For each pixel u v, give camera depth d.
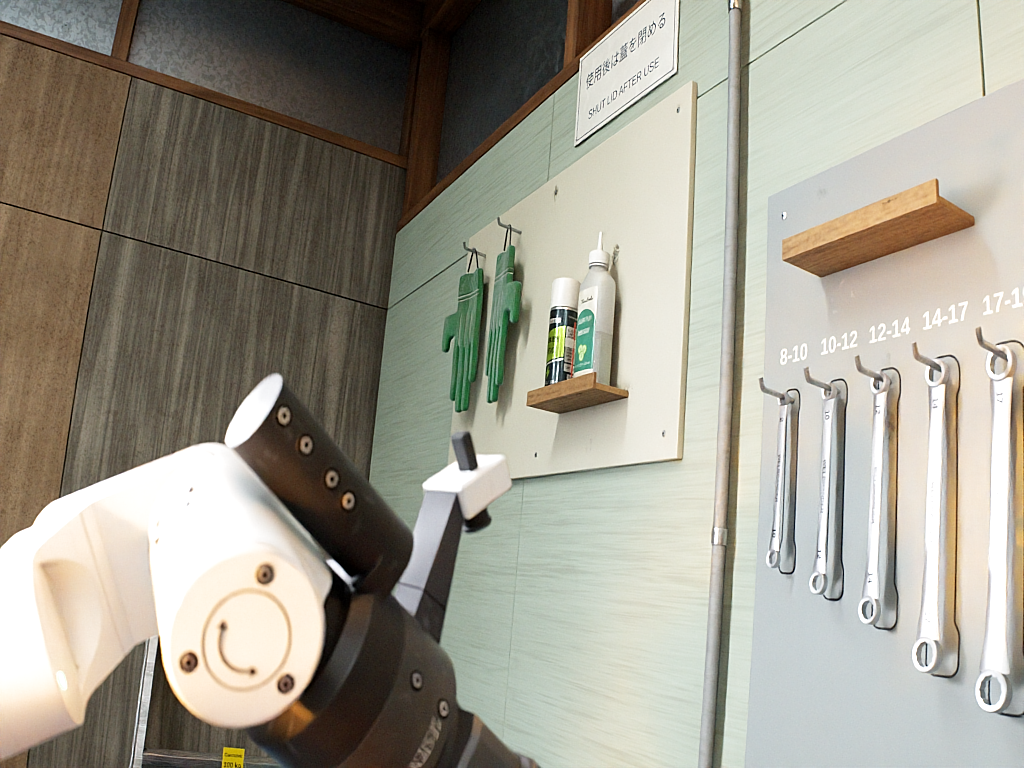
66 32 2.113
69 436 1.951
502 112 2.073
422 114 2.440
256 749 2.085
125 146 2.085
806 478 0.899
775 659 0.896
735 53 1.102
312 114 2.436
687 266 1.157
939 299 0.774
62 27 2.109
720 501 1.003
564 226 1.489
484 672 1.533
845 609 0.822
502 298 1.584
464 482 0.442
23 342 1.920
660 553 1.129
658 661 1.095
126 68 2.103
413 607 0.425
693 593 1.055
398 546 0.390
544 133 1.648
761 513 0.953
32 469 1.901
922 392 0.778
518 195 1.714
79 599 0.365
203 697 0.309
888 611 0.774
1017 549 0.664
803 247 0.866
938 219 0.748
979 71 0.775
